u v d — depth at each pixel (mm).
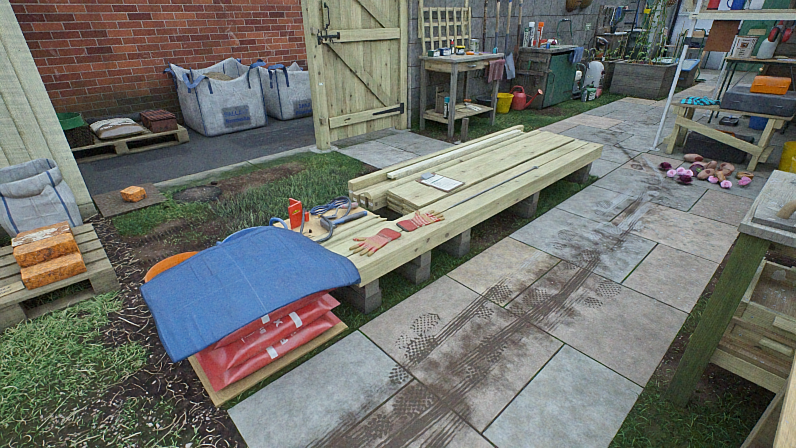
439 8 4067
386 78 4066
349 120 3896
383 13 3768
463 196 2205
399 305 1807
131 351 1561
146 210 2694
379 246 1724
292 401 1367
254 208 2658
